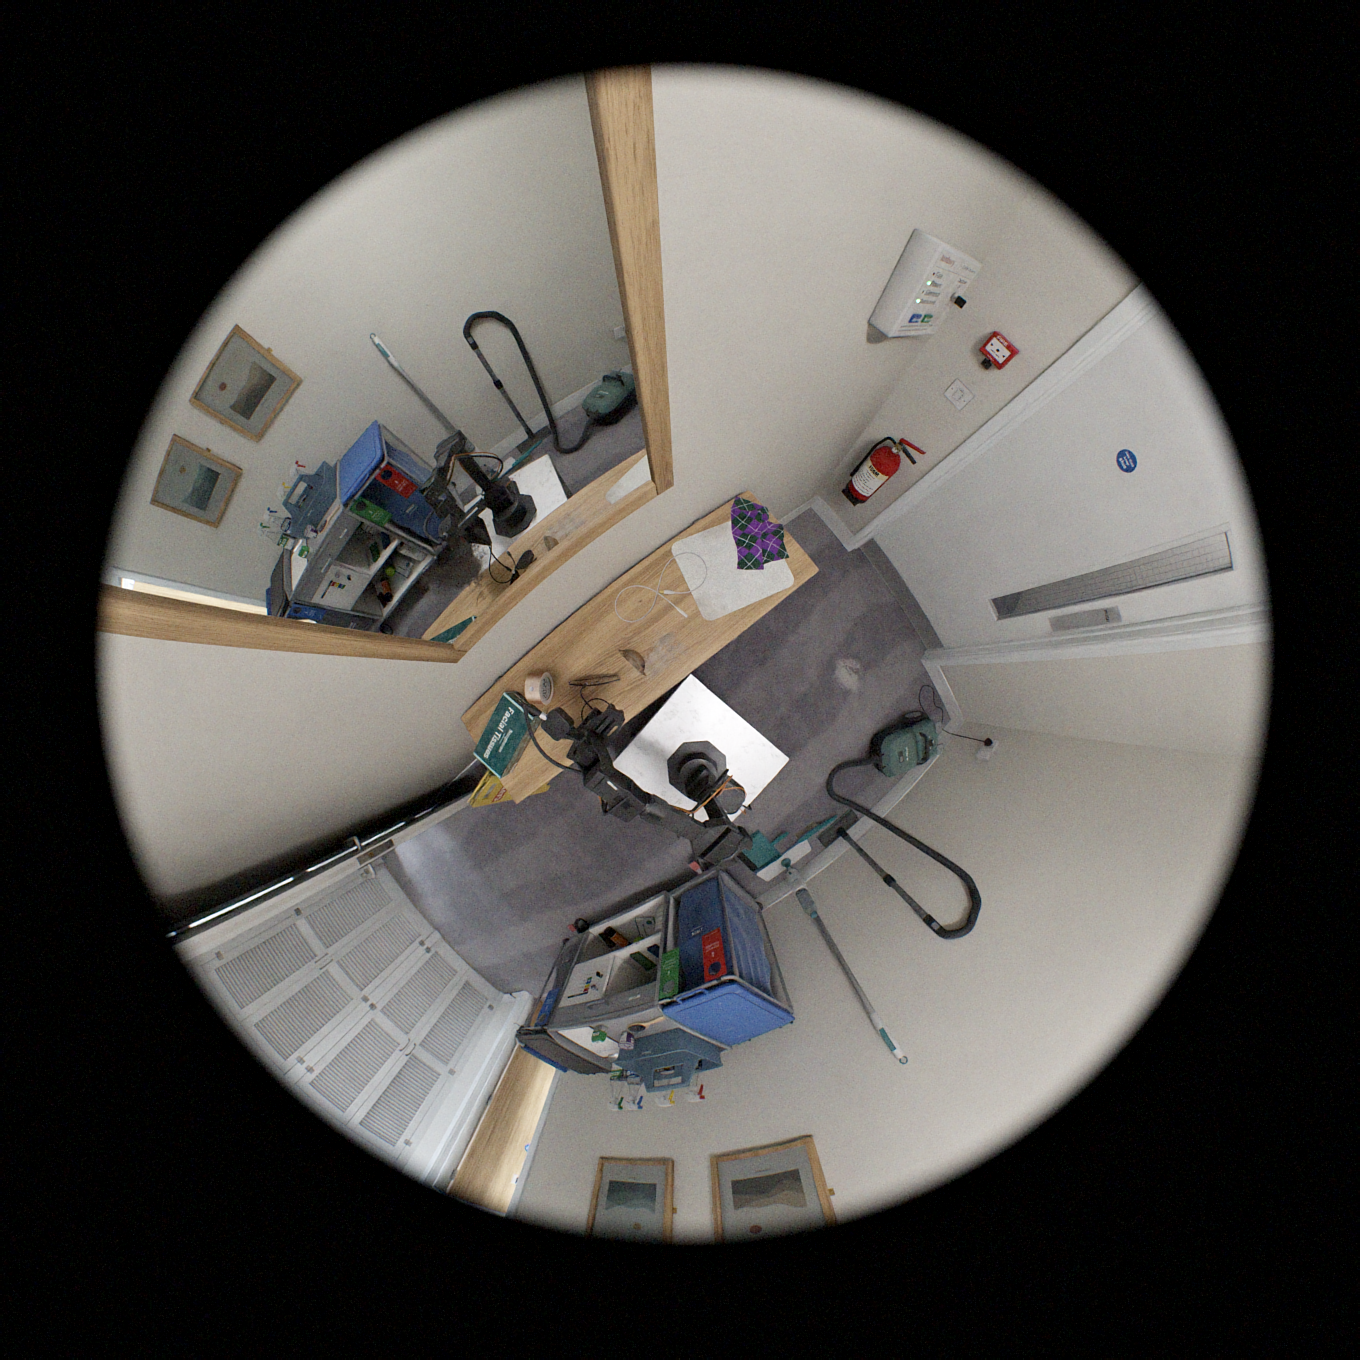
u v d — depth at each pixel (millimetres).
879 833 1329
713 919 972
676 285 178
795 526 1653
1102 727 479
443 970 1169
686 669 798
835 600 1622
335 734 354
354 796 568
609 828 1536
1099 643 440
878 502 1197
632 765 973
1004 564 797
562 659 801
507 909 1479
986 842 750
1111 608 379
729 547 817
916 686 1587
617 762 973
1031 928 312
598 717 531
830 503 1509
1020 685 918
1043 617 710
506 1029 950
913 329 306
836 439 897
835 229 116
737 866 1517
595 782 442
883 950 701
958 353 398
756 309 248
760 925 1275
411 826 771
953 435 636
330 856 633
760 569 802
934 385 556
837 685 1589
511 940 1455
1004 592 860
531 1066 739
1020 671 891
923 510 1046
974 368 394
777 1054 485
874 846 1274
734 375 372
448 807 1013
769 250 152
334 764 398
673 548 817
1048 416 307
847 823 1492
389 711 480
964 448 624
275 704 188
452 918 1456
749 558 805
